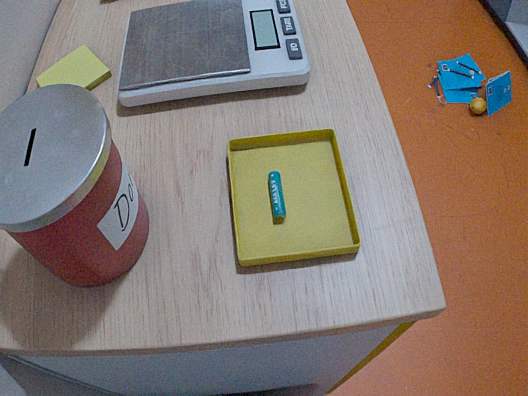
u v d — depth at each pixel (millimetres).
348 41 497
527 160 1487
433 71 1692
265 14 483
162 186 411
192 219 394
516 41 1765
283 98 456
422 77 1674
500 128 1556
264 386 682
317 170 411
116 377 482
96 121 280
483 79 1599
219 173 415
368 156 421
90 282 353
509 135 1541
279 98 456
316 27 510
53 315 353
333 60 482
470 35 1814
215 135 436
